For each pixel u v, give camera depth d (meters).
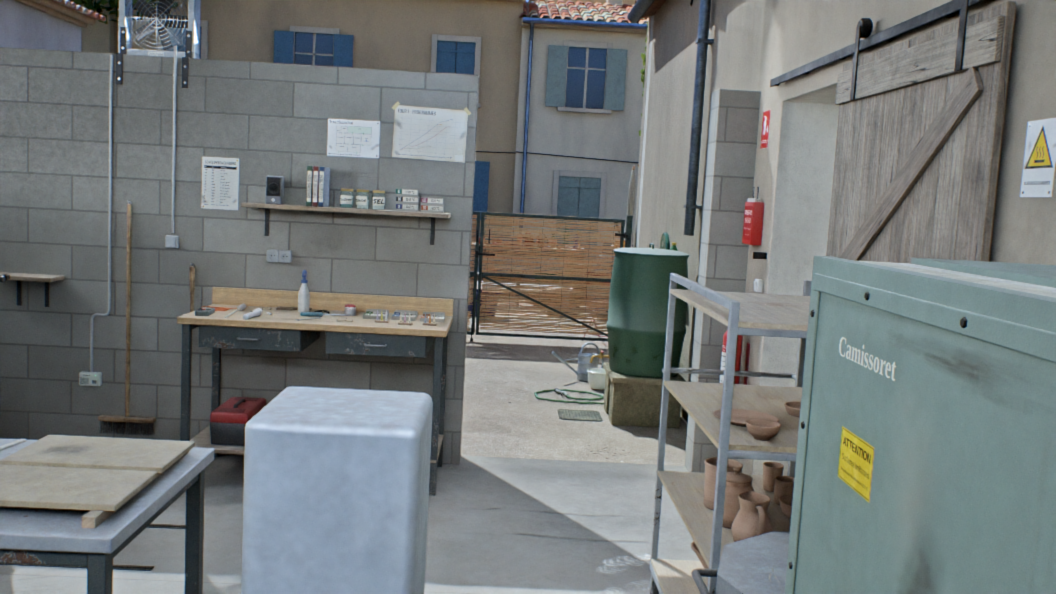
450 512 4.724
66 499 2.050
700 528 3.092
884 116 3.472
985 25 2.725
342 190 5.258
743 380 5.431
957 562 0.931
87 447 2.447
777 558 2.348
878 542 1.121
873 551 1.134
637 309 6.679
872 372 1.165
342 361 5.482
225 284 5.418
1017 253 2.616
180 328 5.438
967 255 2.800
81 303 5.409
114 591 3.622
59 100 5.286
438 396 4.918
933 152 3.021
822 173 4.984
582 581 3.960
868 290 1.181
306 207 5.194
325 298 5.412
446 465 5.534
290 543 0.158
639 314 6.676
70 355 5.439
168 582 3.729
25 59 5.258
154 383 5.468
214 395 5.414
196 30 5.349
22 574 3.729
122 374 5.458
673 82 8.273
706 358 5.532
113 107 5.297
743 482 3.083
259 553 0.159
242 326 4.835
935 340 1.002
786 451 2.763
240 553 4.058
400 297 5.422
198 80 5.293
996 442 0.870
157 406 5.483
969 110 2.834
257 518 0.158
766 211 5.136
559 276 10.217
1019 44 2.661
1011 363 0.852
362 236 5.408
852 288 1.235
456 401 5.523
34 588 3.610
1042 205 2.507
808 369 1.392
